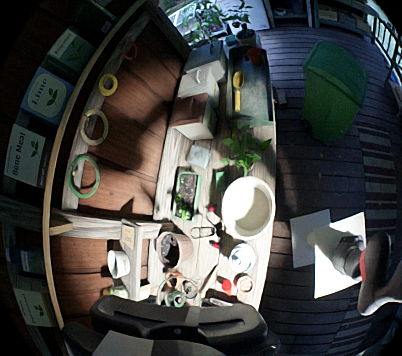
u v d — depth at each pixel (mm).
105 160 549
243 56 776
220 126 839
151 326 99
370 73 760
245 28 764
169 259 698
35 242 223
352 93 489
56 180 334
